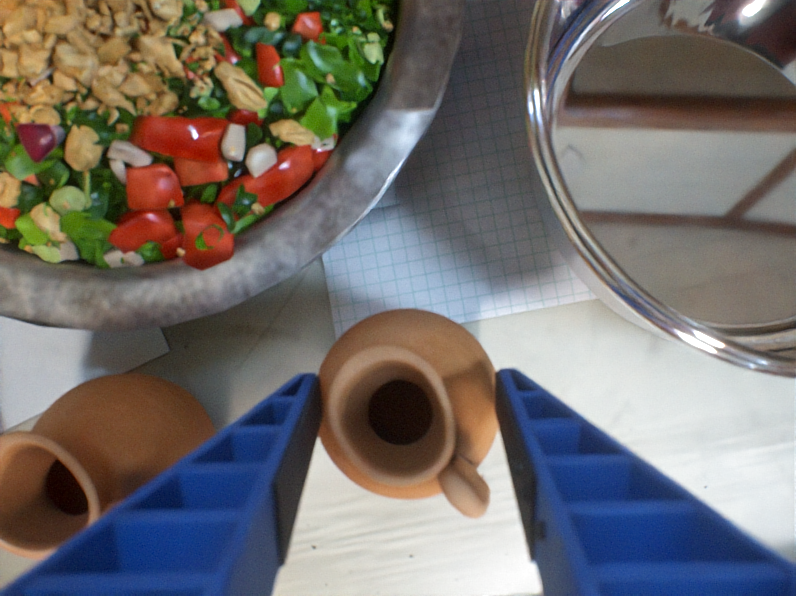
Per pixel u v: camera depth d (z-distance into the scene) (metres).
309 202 0.187
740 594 0.083
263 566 0.103
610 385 0.208
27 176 0.175
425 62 0.186
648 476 0.107
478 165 0.216
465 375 0.159
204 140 0.174
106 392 0.171
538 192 0.194
